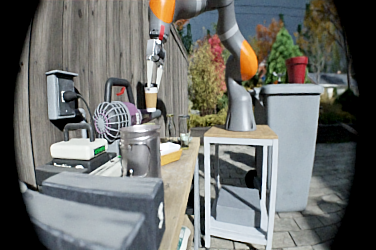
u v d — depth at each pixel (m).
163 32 0.712
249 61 0.999
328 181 1.781
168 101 2.103
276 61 5.400
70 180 0.267
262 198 1.309
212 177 2.206
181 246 0.688
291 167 1.332
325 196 1.506
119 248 0.137
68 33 0.557
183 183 0.460
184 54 3.477
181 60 3.167
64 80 0.499
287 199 1.369
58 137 0.520
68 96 0.489
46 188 0.251
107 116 0.589
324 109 4.717
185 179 0.484
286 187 1.359
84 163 0.372
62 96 0.491
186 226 0.889
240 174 2.259
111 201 0.232
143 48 1.282
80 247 0.138
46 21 0.450
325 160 2.449
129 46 1.063
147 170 0.342
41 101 0.451
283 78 5.420
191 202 1.651
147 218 0.226
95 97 0.728
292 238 1.087
